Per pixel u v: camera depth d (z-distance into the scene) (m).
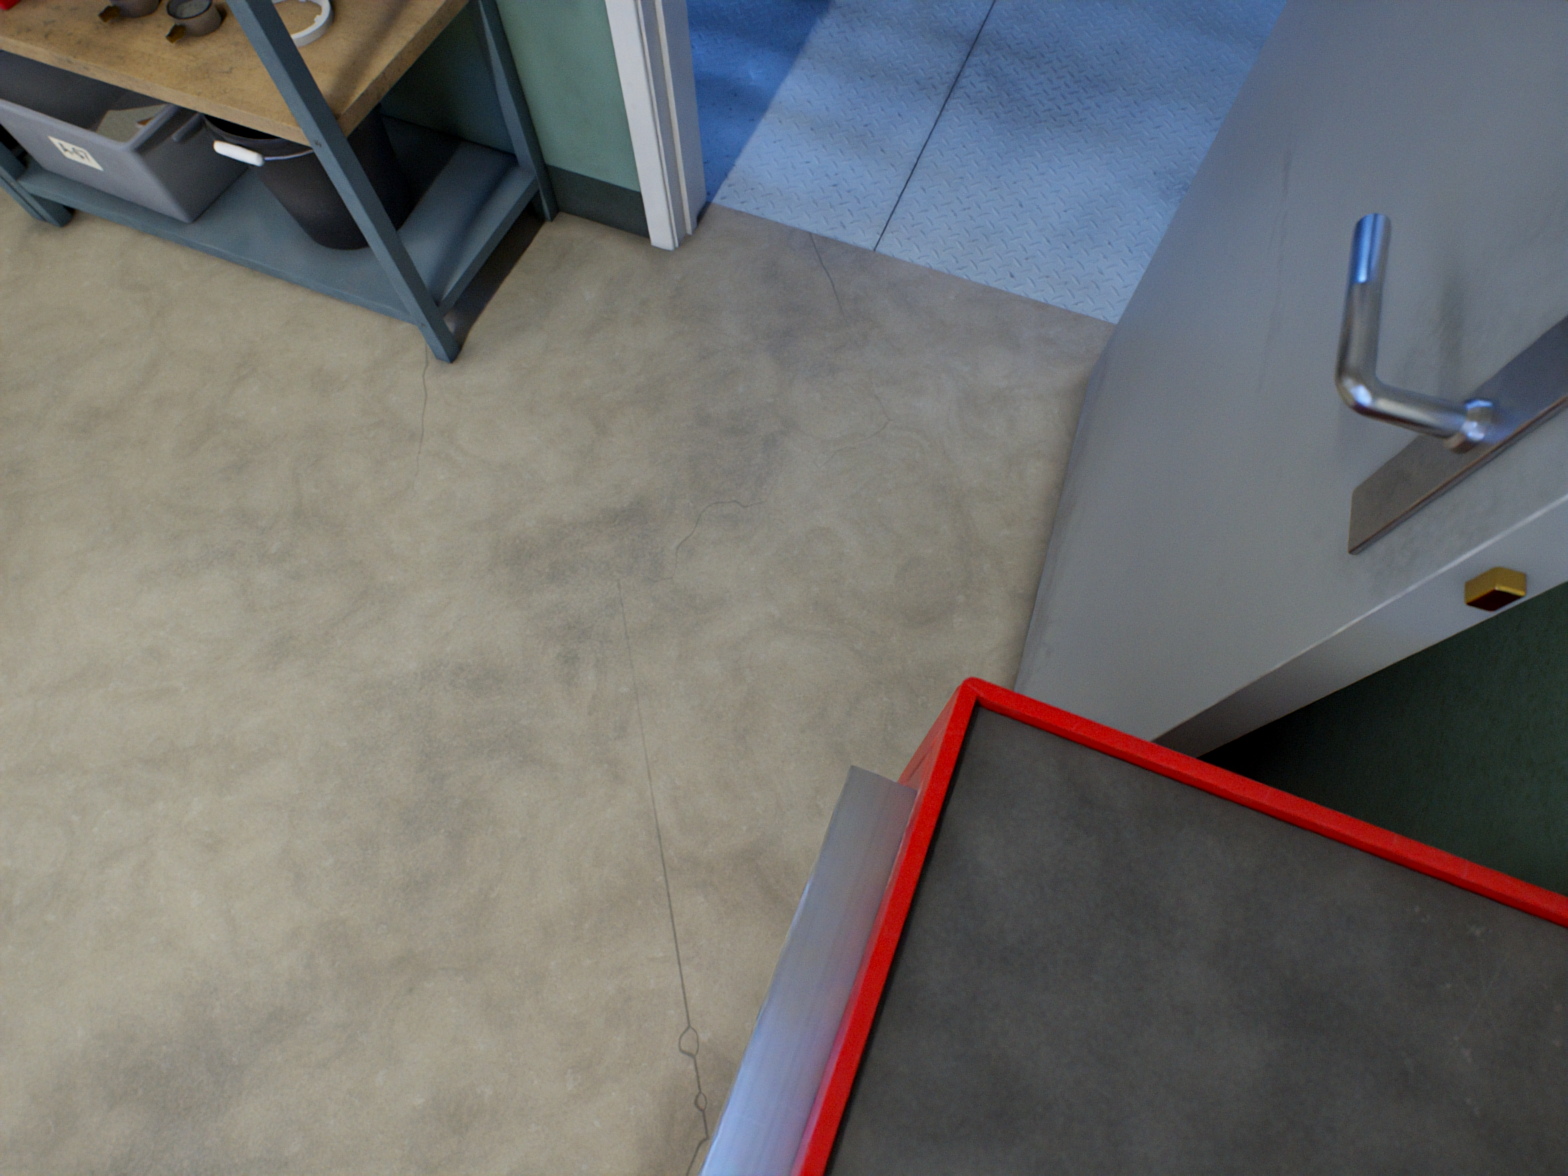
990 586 1.457
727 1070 1.155
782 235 1.788
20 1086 1.141
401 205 1.605
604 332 1.678
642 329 1.682
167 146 1.528
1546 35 0.421
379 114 1.482
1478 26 0.495
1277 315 0.683
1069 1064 0.323
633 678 1.384
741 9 2.098
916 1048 0.325
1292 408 0.593
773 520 1.507
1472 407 0.366
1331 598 0.457
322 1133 1.121
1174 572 0.740
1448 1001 0.333
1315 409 0.554
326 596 1.439
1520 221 0.394
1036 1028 0.328
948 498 1.528
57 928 1.222
